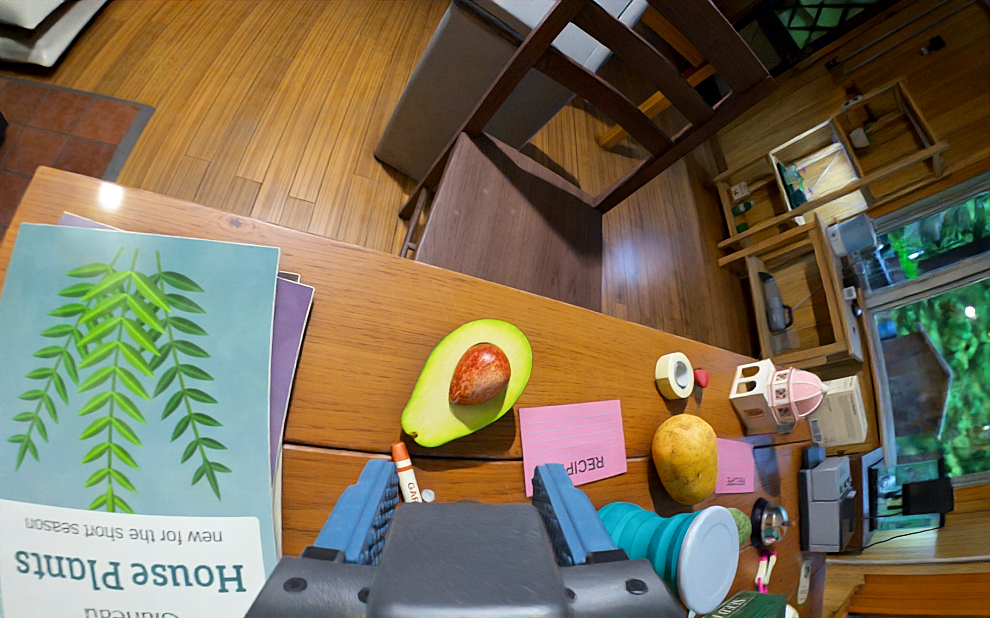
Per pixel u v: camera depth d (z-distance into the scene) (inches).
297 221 38.50
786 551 21.29
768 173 93.04
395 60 51.85
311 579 2.30
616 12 27.18
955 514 39.10
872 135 66.67
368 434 10.19
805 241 81.59
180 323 7.77
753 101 23.91
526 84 32.08
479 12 26.68
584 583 2.52
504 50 29.57
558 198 34.19
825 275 64.27
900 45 57.31
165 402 7.13
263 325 8.93
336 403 9.97
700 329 74.74
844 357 65.39
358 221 42.42
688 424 14.34
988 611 10.75
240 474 7.66
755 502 19.87
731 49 21.42
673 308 71.03
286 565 2.39
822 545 21.12
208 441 7.47
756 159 83.64
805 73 83.25
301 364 9.74
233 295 8.68
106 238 7.00
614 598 2.33
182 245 8.17
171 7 33.74
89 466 5.63
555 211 33.47
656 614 2.13
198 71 35.05
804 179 83.22
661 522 11.57
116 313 6.87
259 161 37.53
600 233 36.00
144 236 7.62
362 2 51.64
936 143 45.07
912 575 20.76
